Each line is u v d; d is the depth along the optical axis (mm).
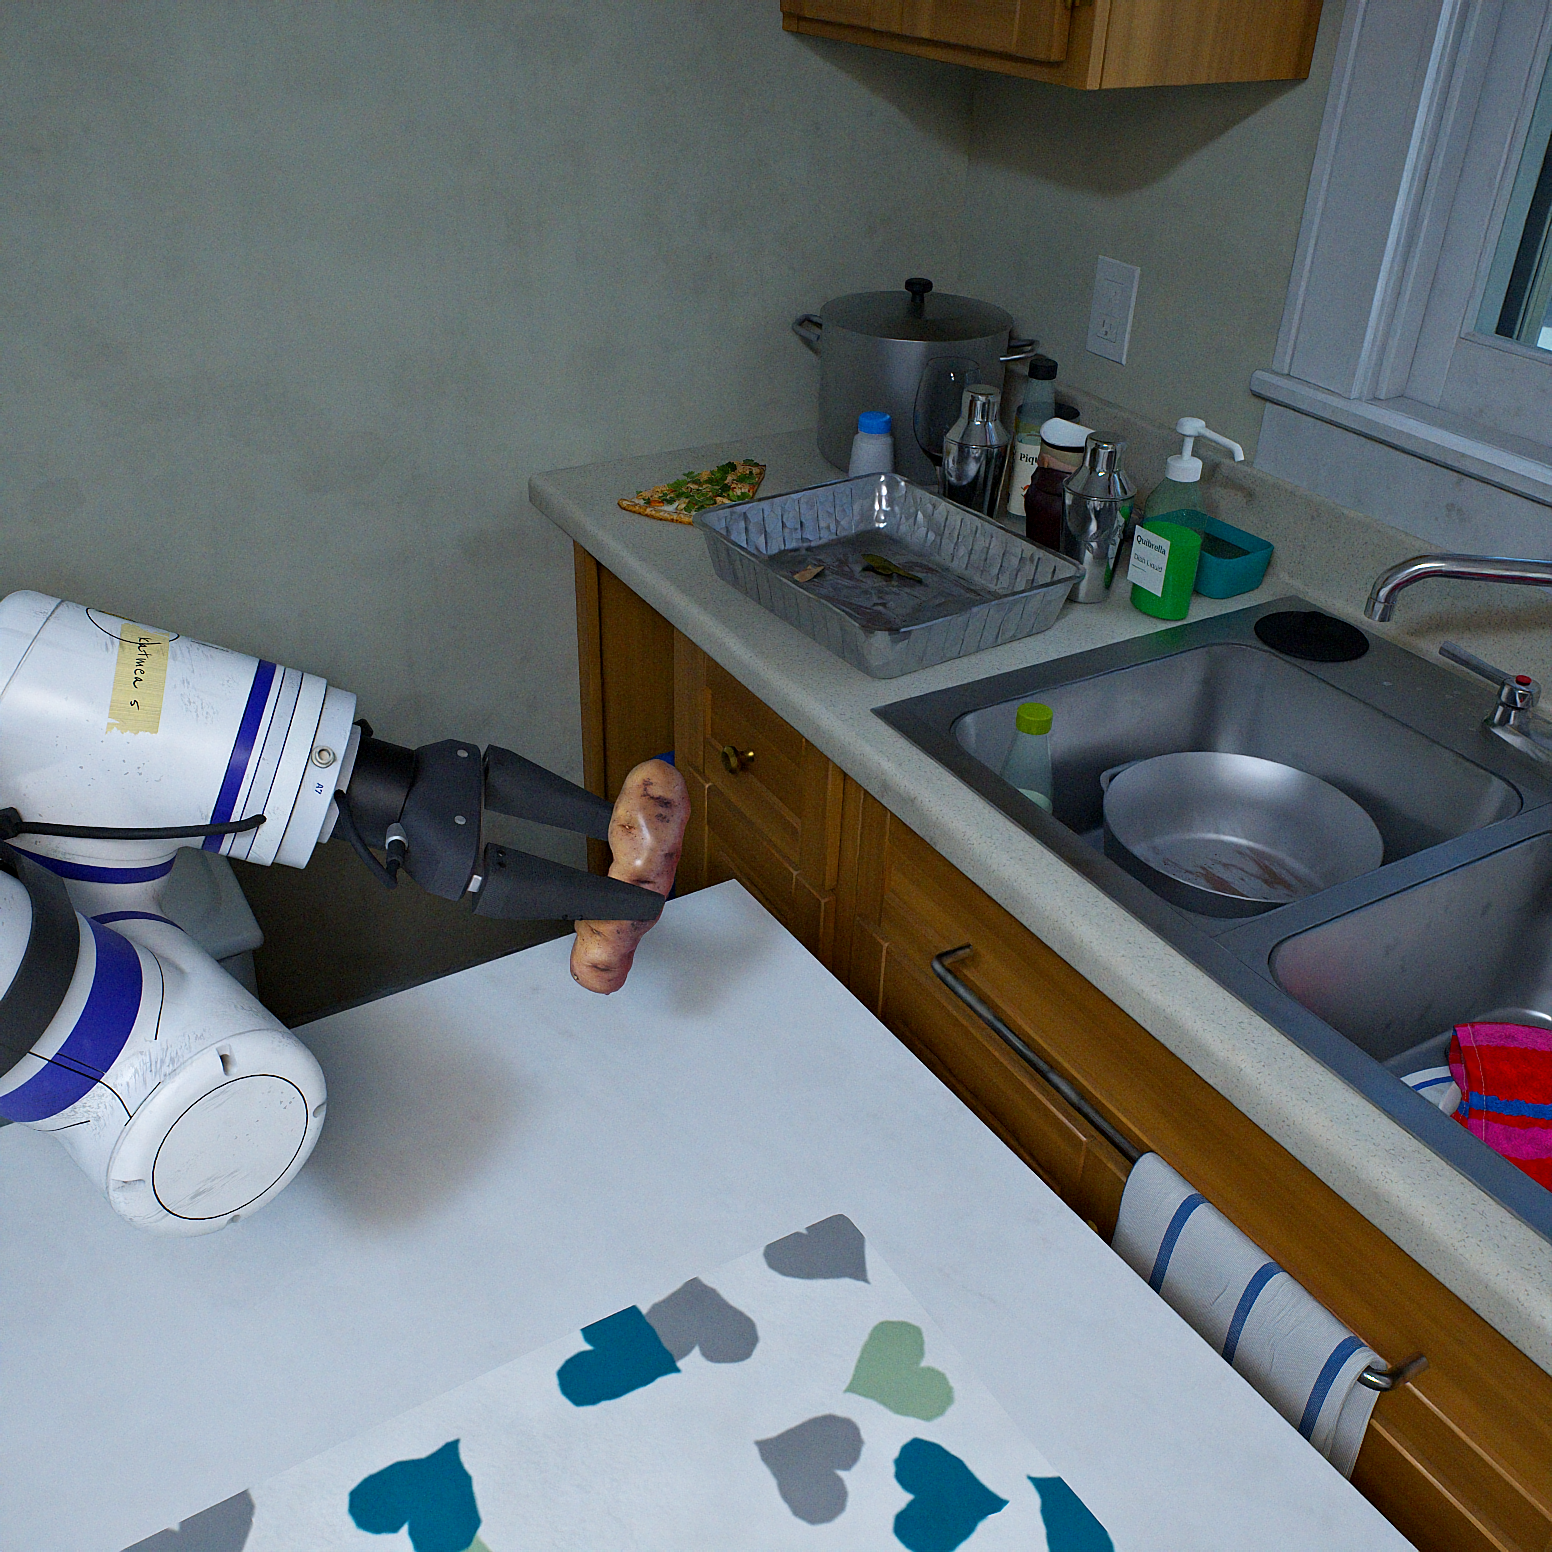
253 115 1506
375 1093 957
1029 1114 1275
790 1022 1027
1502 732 1320
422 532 1812
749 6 1713
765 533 1629
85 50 1408
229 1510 715
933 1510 725
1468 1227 860
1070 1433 764
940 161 1938
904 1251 861
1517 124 1367
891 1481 738
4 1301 814
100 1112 611
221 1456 740
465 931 2133
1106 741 1467
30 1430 748
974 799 1236
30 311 1487
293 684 737
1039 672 1427
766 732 1531
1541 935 1257
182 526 1662
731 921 1122
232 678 720
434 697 1928
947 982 1210
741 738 1606
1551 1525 889
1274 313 1590
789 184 1844
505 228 1690
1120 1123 1165
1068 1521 723
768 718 1519
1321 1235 1012
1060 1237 873
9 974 564
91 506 1603
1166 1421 772
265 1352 791
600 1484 732
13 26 1371
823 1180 905
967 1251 862
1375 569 1533
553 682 2010
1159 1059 1103
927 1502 729
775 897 1630
